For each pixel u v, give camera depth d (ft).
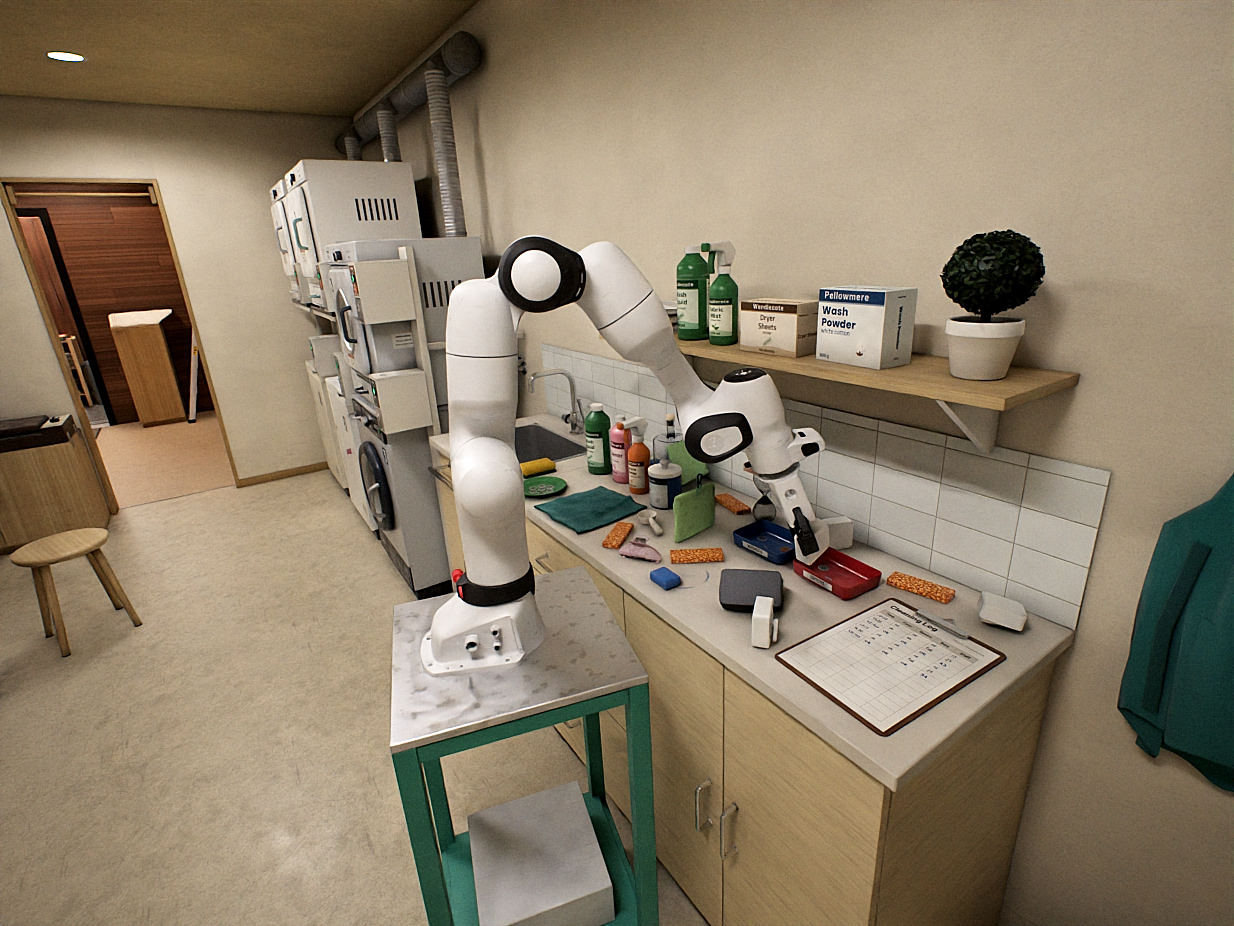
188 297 13.051
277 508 13.165
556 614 3.925
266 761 6.517
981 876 3.913
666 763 4.480
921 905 3.412
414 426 8.175
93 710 7.396
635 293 3.049
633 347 3.150
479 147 8.762
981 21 3.271
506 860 4.219
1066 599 3.539
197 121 12.459
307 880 5.247
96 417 22.068
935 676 3.218
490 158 8.546
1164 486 3.061
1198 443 2.916
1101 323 3.127
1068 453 3.384
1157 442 3.045
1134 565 3.243
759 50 4.473
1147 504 3.136
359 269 7.340
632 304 3.049
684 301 4.842
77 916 5.046
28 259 11.563
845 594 3.912
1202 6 2.589
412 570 9.152
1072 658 3.606
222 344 13.620
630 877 4.450
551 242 2.822
